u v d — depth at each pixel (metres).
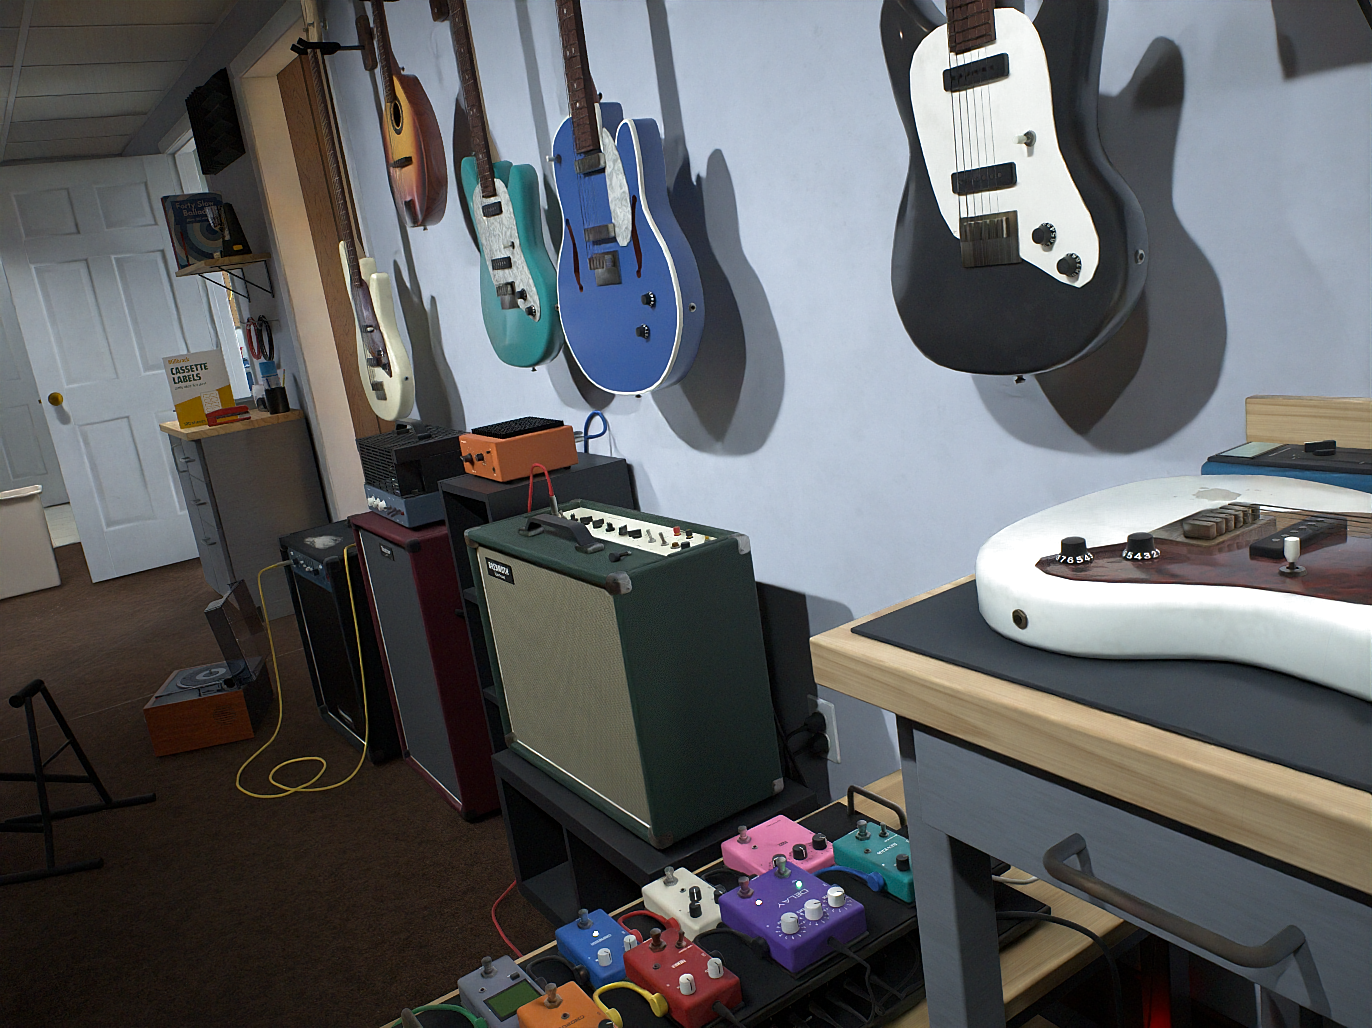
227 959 2.140
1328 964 0.546
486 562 2.018
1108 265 1.067
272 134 4.111
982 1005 0.878
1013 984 1.090
